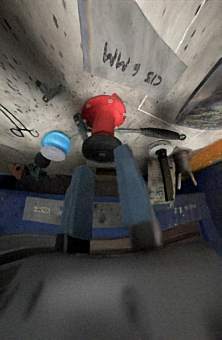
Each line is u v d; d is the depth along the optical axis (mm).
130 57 106
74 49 105
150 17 94
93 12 89
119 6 87
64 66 115
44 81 129
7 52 114
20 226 272
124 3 87
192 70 123
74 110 187
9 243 265
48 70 119
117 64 110
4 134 225
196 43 108
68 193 67
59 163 420
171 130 241
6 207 283
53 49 106
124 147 69
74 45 103
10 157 337
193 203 435
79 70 118
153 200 385
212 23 102
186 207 418
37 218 292
